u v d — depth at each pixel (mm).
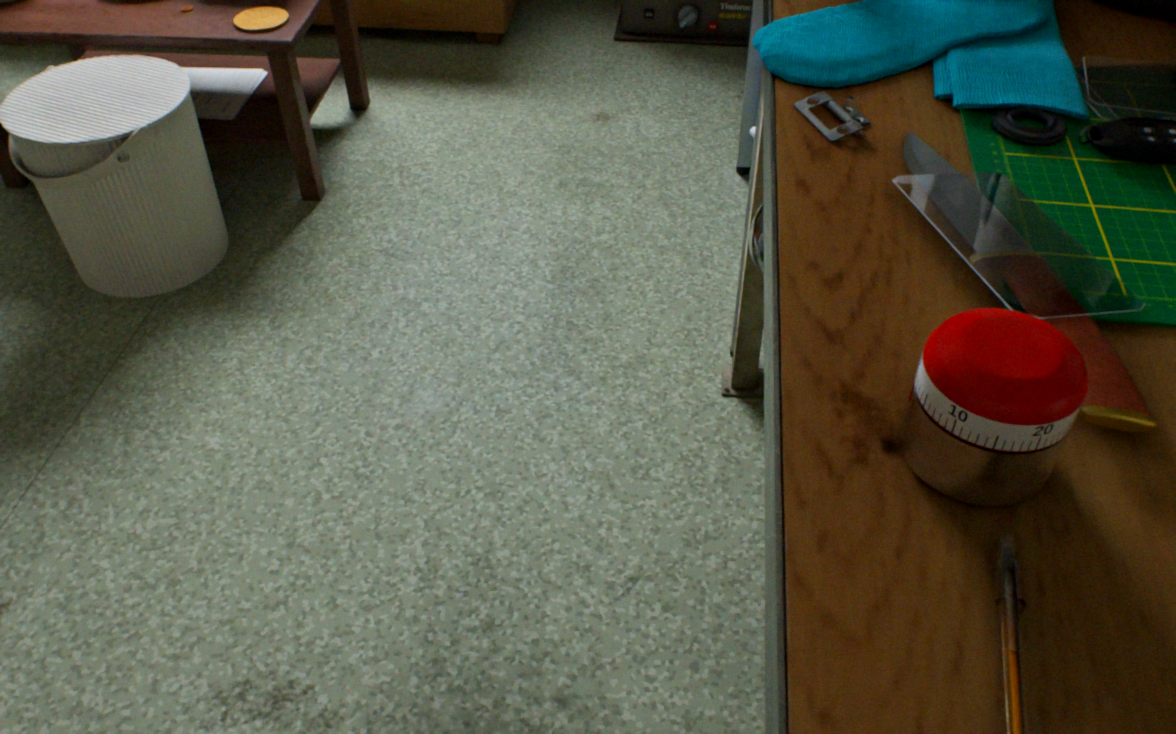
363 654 1318
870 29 719
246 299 1857
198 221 1848
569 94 2421
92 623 1354
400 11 2564
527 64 2536
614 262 1934
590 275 1904
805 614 374
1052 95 641
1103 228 548
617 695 1274
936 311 502
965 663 359
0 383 1696
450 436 1602
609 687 1282
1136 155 591
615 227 2018
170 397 1670
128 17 1906
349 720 1251
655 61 2544
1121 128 603
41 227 2028
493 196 2101
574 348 1754
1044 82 655
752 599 1377
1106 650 363
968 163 602
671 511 1489
